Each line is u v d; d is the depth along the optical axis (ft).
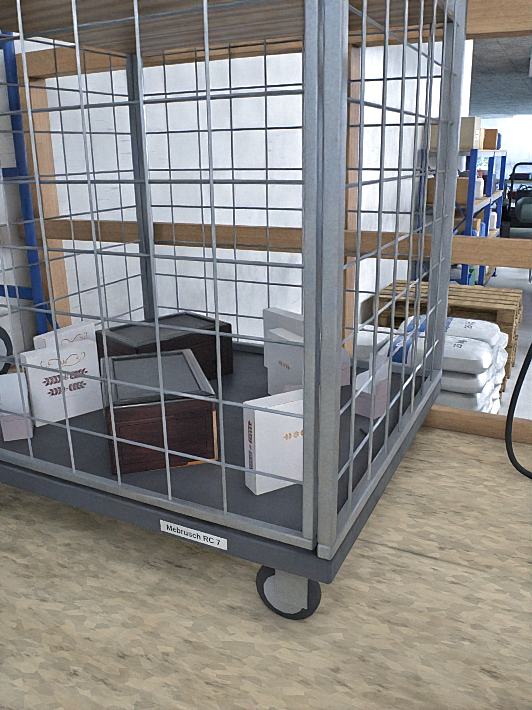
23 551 3.416
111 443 3.094
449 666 2.595
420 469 4.253
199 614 2.934
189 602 3.016
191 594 3.072
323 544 2.453
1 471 3.288
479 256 4.335
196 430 3.202
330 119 1.938
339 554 2.565
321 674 2.574
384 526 3.611
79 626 2.858
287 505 2.870
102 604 3.004
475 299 17.055
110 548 3.443
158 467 3.207
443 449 4.531
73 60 5.503
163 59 4.655
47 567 3.280
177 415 3.147
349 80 4.109
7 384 3.615
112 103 2.325
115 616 2.923
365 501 2.852
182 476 3.143
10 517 3.744
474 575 3.166
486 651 2.668
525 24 3.870
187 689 2.507
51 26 3.604
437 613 2.908
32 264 4.189
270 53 4.818
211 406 3.180
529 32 3.939
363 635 2.785
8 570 3.254
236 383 4.400
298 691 2.491
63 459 3.331
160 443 3.168
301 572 2.549
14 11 3.186
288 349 3.847
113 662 2.648
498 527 3.570
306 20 1.883
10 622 2.879
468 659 2.629
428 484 4.058
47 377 3.698
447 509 3.768
